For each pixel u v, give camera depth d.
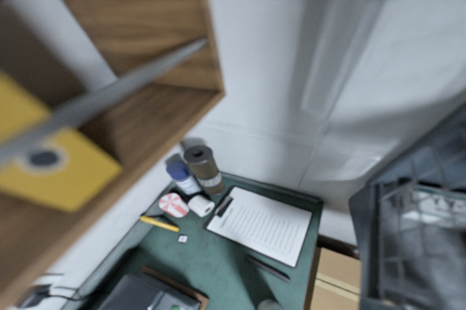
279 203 0.662
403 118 0.303
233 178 0.743
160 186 0.650
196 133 0.581
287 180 0.630
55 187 0.153
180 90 0.326
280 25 0.254
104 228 0.494
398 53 0.234
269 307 0.382
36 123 0.123
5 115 0.115
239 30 0.278
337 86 0.297
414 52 0.227
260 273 0.524
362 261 0.351
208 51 0.256
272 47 0.282
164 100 0.306
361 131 0.354
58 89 0.310
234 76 0.351
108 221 0.498
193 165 0.503
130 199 0.543
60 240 0.155
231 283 0.513
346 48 0.212
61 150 0.148
